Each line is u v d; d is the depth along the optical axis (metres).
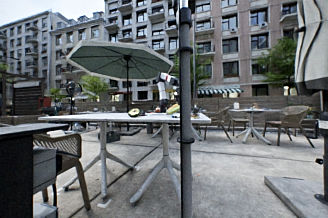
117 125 4.820
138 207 0.885
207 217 0.797
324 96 0.826
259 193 1.011
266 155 1.794
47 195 0.958
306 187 0.968
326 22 0.758
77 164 0.806
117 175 1.311
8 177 0.204
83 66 3.400
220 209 0.858
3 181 0.199
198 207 0.878
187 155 0.348
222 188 1.079
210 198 0.963
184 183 0.349
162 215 0.816
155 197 0.981
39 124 0.303
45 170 0.267
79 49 2.453
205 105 3.930
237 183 1.147
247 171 1.357
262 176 1.257
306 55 0.846
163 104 1.141
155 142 2.545
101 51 2.785
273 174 1.291
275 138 2.738
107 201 0.946
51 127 0.263
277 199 0.944
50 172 0.276
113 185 1.141
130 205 0.904
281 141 2.498
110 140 2.613
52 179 0.280
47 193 0.957
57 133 3.624
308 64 0.834
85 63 3.264
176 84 0.980
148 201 0.940
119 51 2.952
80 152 0.804
